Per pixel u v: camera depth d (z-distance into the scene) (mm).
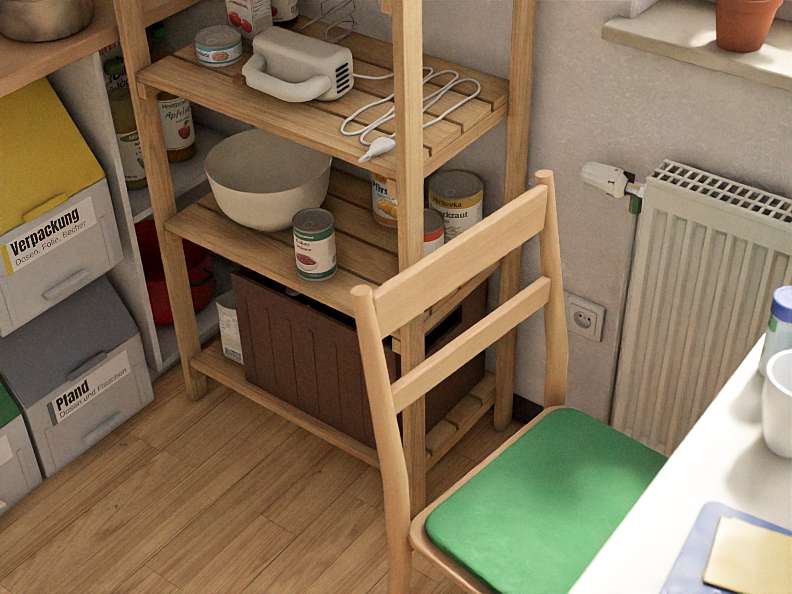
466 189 2021
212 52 1957
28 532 2178
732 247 1726
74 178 2061
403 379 1506
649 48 1692
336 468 2294
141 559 2121
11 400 2143
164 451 2342
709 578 1137
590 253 2037
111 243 2184
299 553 2124
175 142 2330
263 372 2273
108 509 2220
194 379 2428
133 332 2329
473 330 1584
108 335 2292
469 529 1587
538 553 1551
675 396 1960
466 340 1569
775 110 1667
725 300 1791
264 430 2385
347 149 1741
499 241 1557
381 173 1710
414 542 1598
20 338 2174
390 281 1423
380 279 2003
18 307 2053
